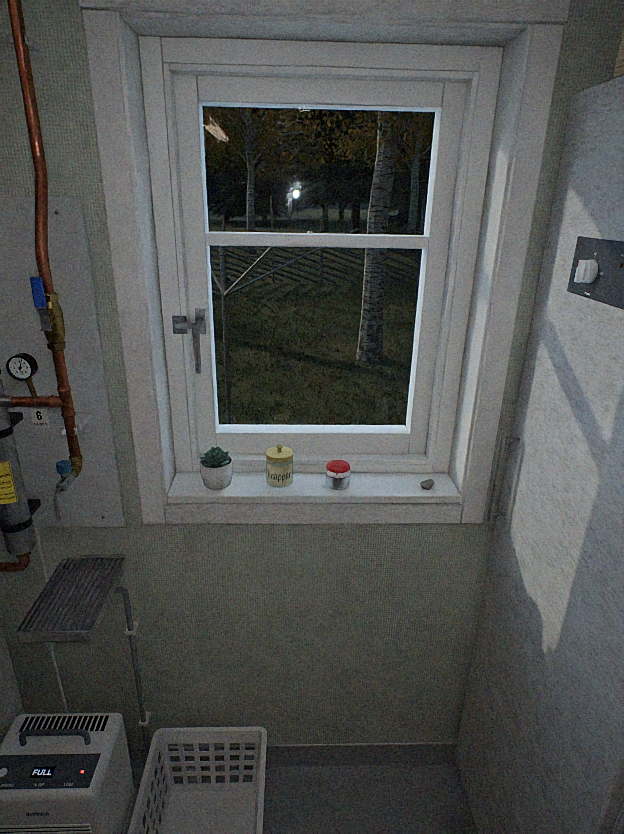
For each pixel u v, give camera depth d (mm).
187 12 945
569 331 1003
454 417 1388
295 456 1440
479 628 1472
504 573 1302
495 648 1357
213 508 1330
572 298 993
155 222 1185
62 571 1278
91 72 971
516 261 1123
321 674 1572
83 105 1002
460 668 1580
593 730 917
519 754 1212
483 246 1193
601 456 898
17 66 975
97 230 1086
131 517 1347
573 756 982
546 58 985
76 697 1576
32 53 968
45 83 986
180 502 1315
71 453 1152
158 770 1537
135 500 1329
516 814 1227
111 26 946
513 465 1253
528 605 1170
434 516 1359
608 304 876
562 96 1021
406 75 1093
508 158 1058
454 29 983
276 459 1313
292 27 989
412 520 1362
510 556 1267
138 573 1413
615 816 893
